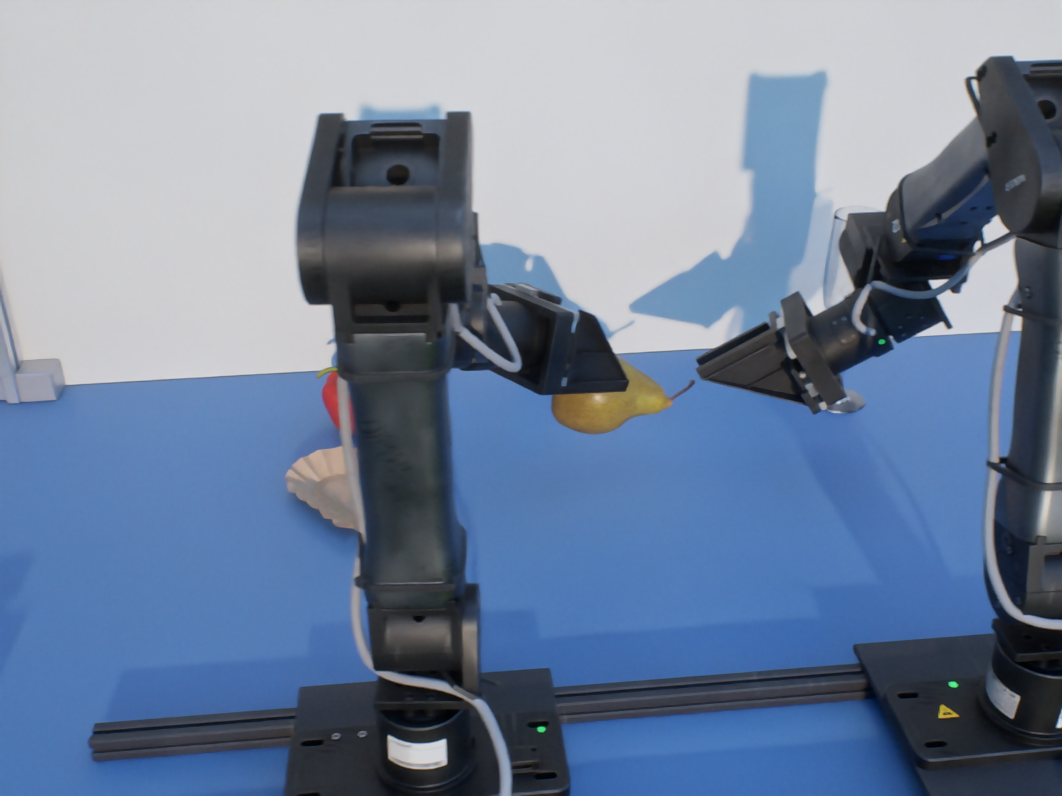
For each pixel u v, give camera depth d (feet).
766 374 3.478
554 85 4.150
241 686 3.025
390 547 2.318
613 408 3.494
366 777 2.590
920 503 3.711
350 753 2.653
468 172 2.098
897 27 4.170
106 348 4.452
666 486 3.820
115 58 3.968
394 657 2.443
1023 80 2.408
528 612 3.269
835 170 4.398
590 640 3.161
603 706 2.870
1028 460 2.500
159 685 3.033
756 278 4.574
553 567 3.448
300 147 4.167
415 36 4.027
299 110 4.106
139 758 2.812
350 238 1.975
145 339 4.450
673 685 2.912
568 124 4.220
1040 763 2.638
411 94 4.117
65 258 4.274
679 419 4.203
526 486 3.833
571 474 3.892
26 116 4.028
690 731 2.861
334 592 3.361
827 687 2.911
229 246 4.312
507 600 3.316
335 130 2.149
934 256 3.180
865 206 4.477
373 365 2.094
